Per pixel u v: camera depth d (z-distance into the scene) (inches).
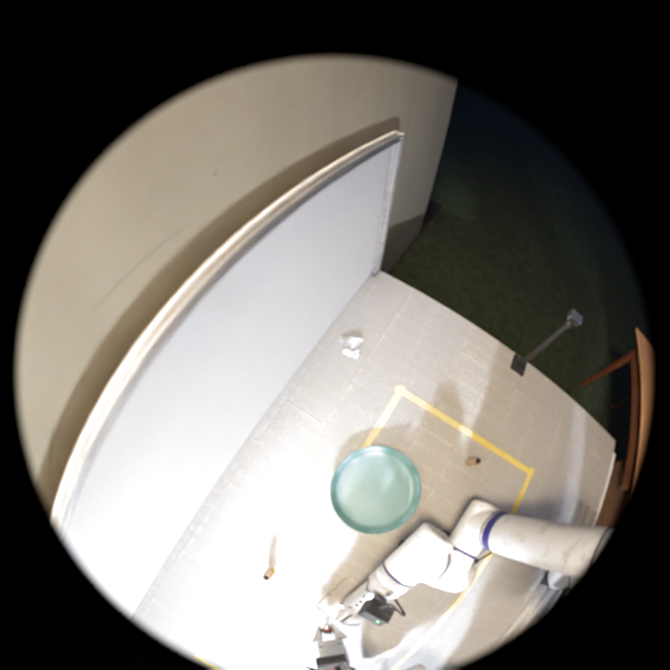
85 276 11.14
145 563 20.67
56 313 10.15
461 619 22.85
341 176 16.52
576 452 30.00
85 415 15.64
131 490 15.14
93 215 9.28
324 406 32.82
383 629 23.12
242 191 18.66
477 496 28.95
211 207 17.22
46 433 11.84
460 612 23.32
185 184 13.81
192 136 11.25
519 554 15.42
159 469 17.69
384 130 27.77
